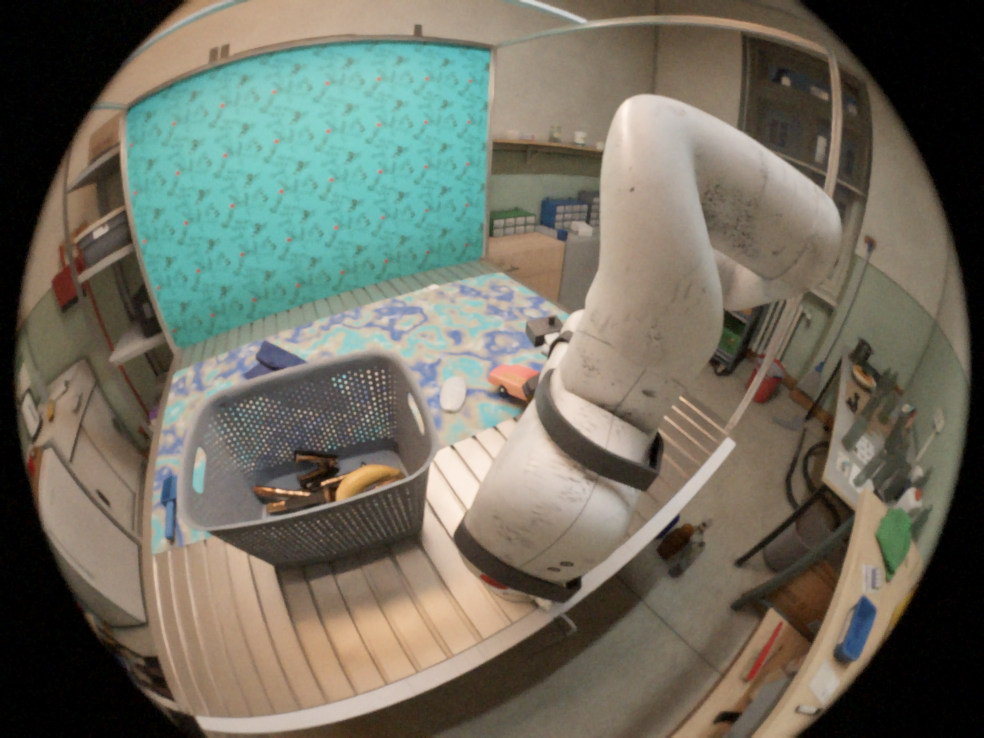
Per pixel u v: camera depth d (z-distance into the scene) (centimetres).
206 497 35.9
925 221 56.9
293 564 43.4
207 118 58.2
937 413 52.5
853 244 139.0
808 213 12.3
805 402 201.6
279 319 107.9
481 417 76.2
